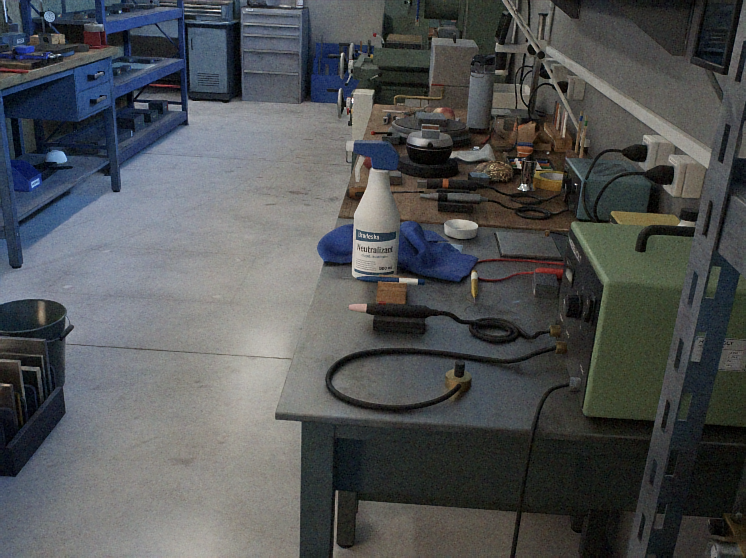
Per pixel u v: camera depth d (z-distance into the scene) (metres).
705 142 1.573
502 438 1.028
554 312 1.329
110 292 3.421
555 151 2.495
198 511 2.112
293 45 7.786
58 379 2.636
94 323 3.133
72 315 3.191
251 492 2.197
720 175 0.503
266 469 2.299
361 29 8.194
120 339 3.016
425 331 1.237
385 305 1.234
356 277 1.371
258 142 6.280
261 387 2.732
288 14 7.659
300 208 4.692
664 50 1.867
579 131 2.274
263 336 3.098
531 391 1.077
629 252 1.035
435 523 2.113
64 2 5.393
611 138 2.302
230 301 3.393
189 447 2.382
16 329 2.699
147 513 2.095
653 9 1.699
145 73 5.696
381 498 1.959
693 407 0.590
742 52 0.484
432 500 1.953
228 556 1.960
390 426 0.996
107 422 2.486
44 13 3.921
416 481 1.114
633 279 0.945
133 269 3.678
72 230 4.139
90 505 2.114
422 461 1.101
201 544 1.995
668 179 1.586
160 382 2.731
